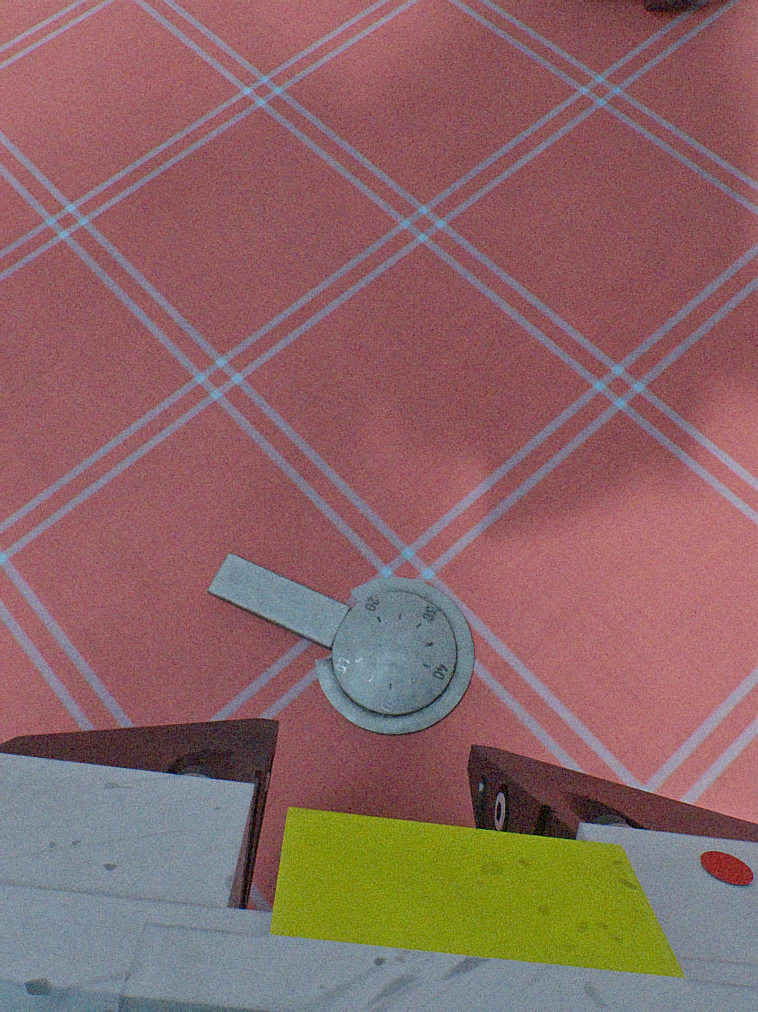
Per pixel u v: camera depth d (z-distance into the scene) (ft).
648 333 0.790
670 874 0.283
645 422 0.754
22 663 0.696
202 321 0.820
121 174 0.899
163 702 0.678
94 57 0.972
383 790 0.644
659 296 0.806
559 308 0.806
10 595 0.720
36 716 0.678
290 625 0.687
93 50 0.976
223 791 0.291
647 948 0.193
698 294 0.805
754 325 0.788
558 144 0.886
